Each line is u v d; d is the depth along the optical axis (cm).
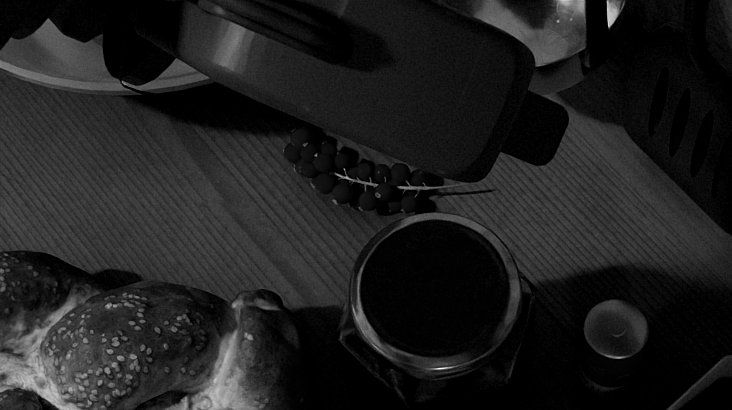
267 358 67.6
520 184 76.1
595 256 74.2
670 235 74.4
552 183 76.0
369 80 36.6
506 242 74.8
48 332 67.9
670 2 75.7
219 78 36.5
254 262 75.2
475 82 37.3
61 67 75.6
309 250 75.3
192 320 67.6
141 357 66.0
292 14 35.0
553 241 74.7
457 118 37.4
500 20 75.2
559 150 76.7
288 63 36.1
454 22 36.9
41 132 79.0
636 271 73.8
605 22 67.6
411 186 75.0
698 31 59.9
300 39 35.2
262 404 67.1
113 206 77.0
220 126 78.5
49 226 76.7
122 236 76.2
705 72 63.7
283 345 68.2
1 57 71.5
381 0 36.3
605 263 74.0
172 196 77.0
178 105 79.2
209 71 36.6
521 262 74.3
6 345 68.9
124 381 65.8
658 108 77.4
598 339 67.3
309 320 73.8
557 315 73.1
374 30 36.4
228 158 77.7
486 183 76.2
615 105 77.6
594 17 66.8
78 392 65.8
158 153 78.1
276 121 78.4
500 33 37.5
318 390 72.3
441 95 37.1
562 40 74.2
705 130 76.7
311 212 76.1
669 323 72.6
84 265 75.7
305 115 36.6
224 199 76.7
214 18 36.6
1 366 68.0
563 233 74.8
